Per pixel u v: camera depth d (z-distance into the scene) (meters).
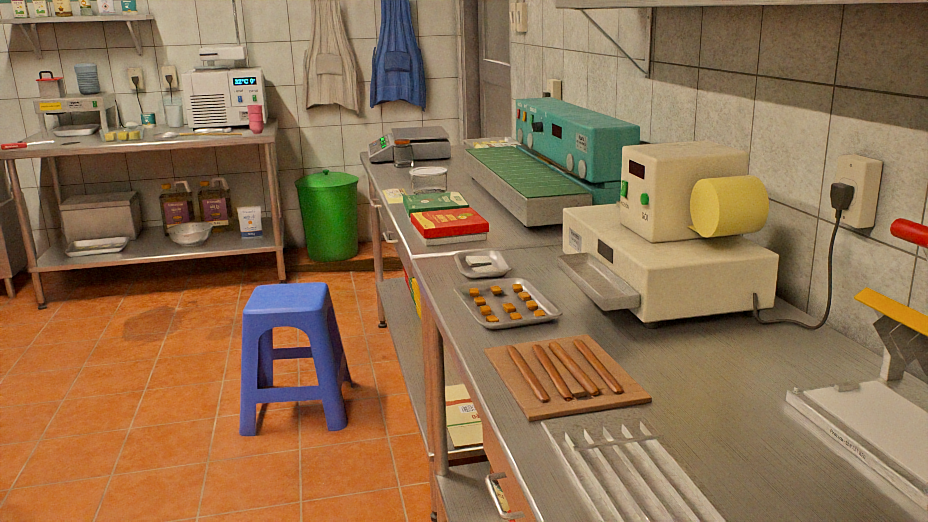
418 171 2.523
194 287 4.161
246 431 2.675
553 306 1.508
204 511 2.278
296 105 4.544
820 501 0.932
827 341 1.364
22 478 2.471
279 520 2.228
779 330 1.415
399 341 2.854
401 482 2.389
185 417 2.816
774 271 1.436
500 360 1.307
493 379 1.262
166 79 4.296
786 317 1.471
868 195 1.303
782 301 1.550
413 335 2.902
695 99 1.888
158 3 4.222
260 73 4.039
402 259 2.353
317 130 4.614
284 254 4.683
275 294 2.738
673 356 1.324
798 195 1.526
